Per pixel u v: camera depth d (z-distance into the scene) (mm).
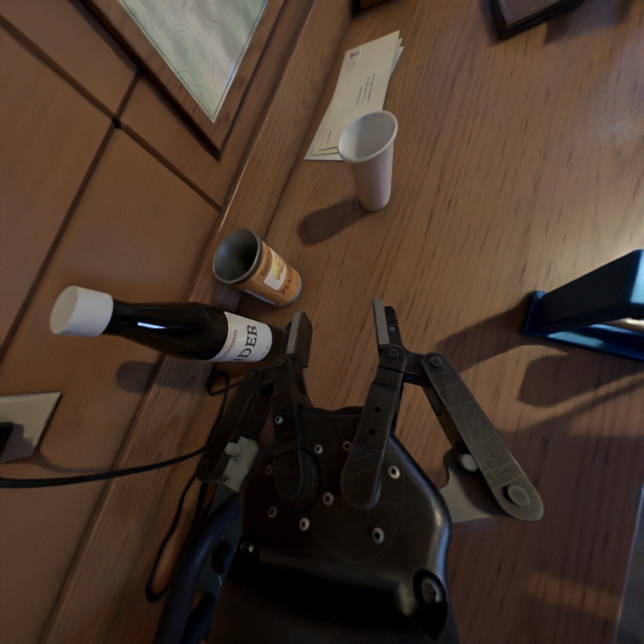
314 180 380
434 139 309
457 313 249
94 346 237
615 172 222
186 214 282
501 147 271
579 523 180
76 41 173
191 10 218
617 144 227
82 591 283
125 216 229
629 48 242
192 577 181
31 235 180
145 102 218
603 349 189
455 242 267
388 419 81
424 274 273
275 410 99
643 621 658
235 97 281
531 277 230
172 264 284
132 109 212
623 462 178
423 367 94
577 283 167
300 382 132
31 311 193
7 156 161
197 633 207
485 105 291
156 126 230
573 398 198
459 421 78
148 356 290
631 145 222
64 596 267
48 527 246
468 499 70
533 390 209
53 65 169
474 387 228
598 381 194
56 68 170
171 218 268
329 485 79
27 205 174
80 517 272
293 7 334
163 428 321
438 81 328
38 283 193
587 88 249
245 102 309
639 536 694
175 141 249
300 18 351
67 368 222
